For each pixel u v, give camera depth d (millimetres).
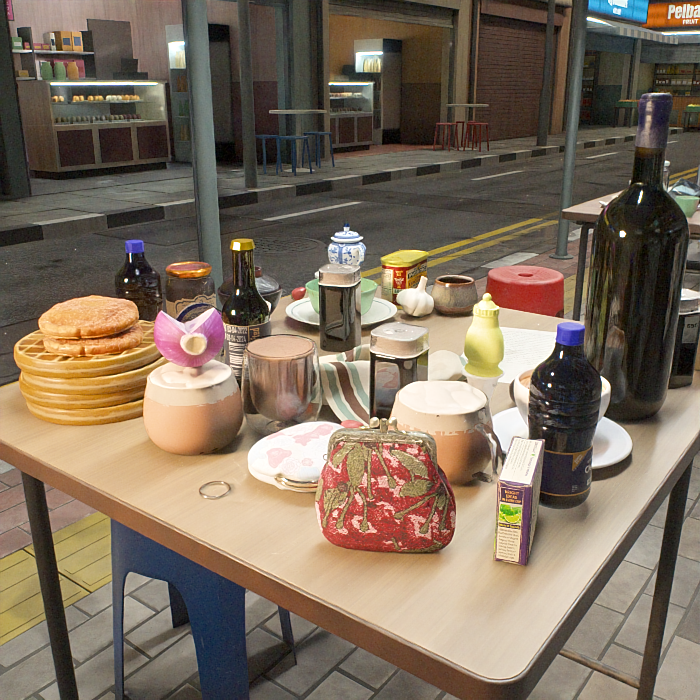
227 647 1297
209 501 689
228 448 791
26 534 1982
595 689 1462
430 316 1246
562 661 1533
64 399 836
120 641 1353
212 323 748
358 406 862
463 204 7577
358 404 864
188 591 1254
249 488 711
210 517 663
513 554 590
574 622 553
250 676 1500
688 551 1896
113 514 704
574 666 1520
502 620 533
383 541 597
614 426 805
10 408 892
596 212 2286
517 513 578
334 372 849
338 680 1489
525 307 2701
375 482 583
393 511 586
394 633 521
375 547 604
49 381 833
